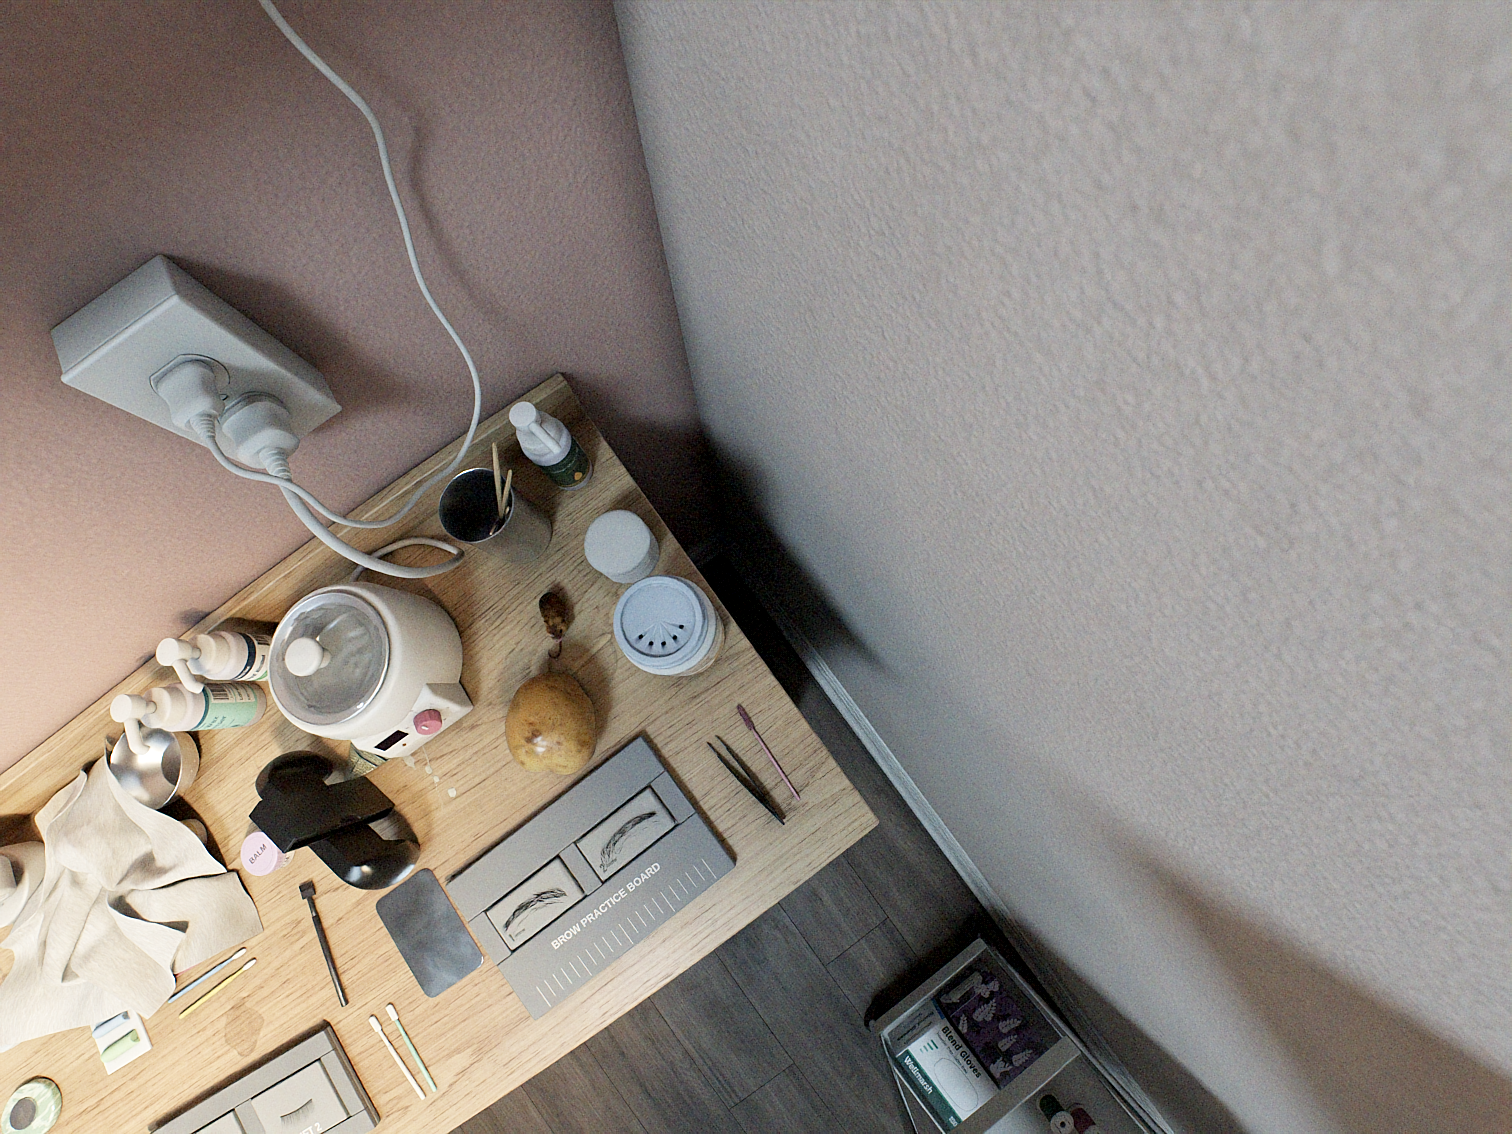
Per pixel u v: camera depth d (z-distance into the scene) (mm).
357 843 405
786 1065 1101
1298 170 91
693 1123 1074
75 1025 406
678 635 350
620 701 480
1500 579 98
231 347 250
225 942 428
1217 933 312
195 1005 417
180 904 424
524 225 340
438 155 271
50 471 261
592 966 427
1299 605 146
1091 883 482
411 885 446
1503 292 77
